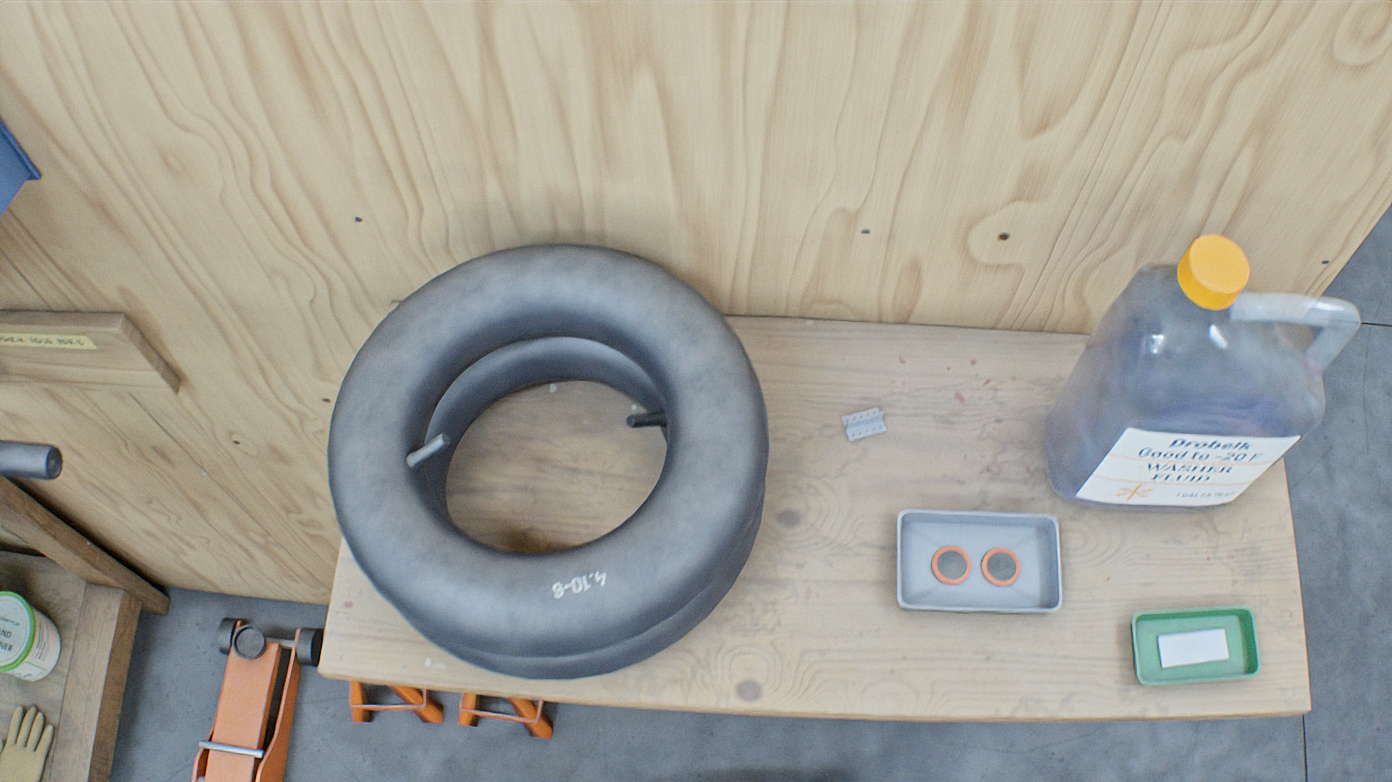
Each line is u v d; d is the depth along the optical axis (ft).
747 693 2.674
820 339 3.115
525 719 6.010
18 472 2.314
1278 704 2.607
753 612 2.767
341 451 2.481
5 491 4.760
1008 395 3.029
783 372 3.070
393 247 2.951
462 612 2.314
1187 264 2.088
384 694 6.298
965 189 2.574
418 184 2.690
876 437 2.978
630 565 2.339
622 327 2.655
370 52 2.264
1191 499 2.754
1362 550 6.563
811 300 3.069
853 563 2.820
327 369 3.638
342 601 2.787
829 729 6.187
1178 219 2.594
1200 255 2.083
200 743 5.713
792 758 6.116
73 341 3.422
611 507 2.899
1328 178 2.376
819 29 2.147
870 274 2.932
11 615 5.502
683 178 2.617
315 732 6.187
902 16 2.095
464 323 2.646
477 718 6.236
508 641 2.321
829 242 2.813
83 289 3.235
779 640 2.733
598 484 2.929
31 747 5.450
